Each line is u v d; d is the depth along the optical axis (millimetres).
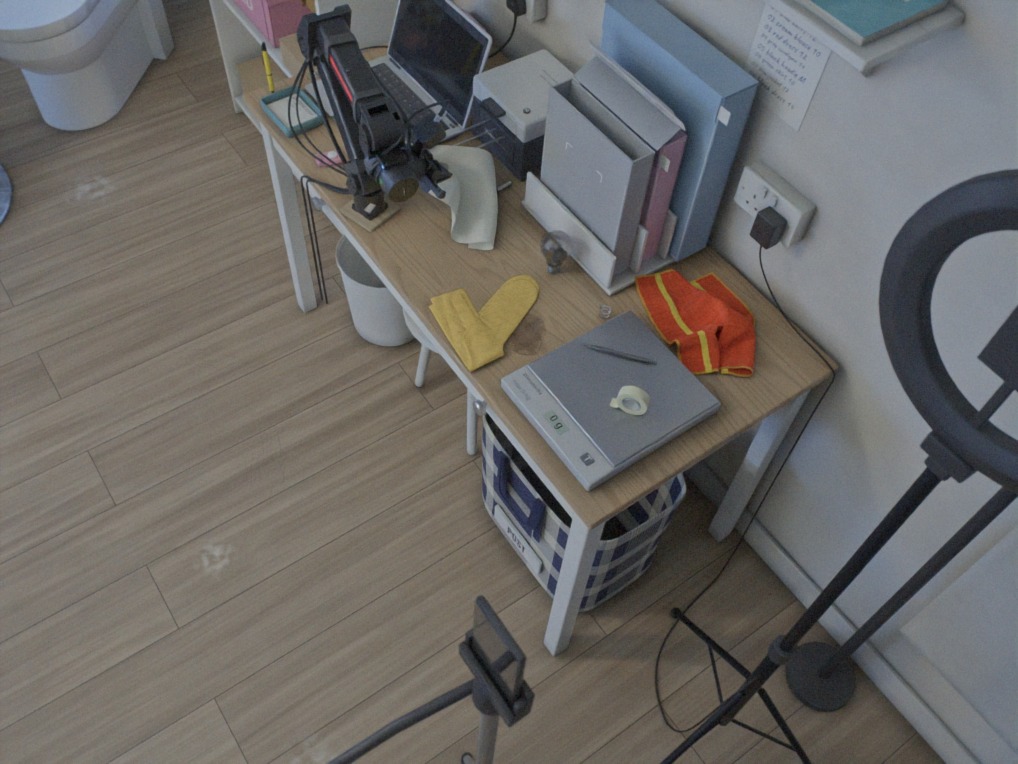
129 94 3194
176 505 2310
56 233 2811
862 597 2055
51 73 2879
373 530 2301
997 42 1228
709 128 1599
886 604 1791
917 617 1662
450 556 2273
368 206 1861
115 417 2447
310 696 2059
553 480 1575
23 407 2449
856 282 1638
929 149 1390
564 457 1568
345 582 2218
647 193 1711
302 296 2628
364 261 2625
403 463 2417
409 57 2134
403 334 2597
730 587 2268
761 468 2043
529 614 2198
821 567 2136
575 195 1784
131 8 3088
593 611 2212
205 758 1972
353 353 2614
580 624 2191
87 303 2663
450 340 1726
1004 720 1593
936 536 1764
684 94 1607
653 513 2200
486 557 2276
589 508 1542
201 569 2216
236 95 3119
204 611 2157
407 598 2204
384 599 2199
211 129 3122
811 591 2192
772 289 1836
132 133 3089
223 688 2058
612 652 2156
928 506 1744
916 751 2065
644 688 2112
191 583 2195
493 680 918
